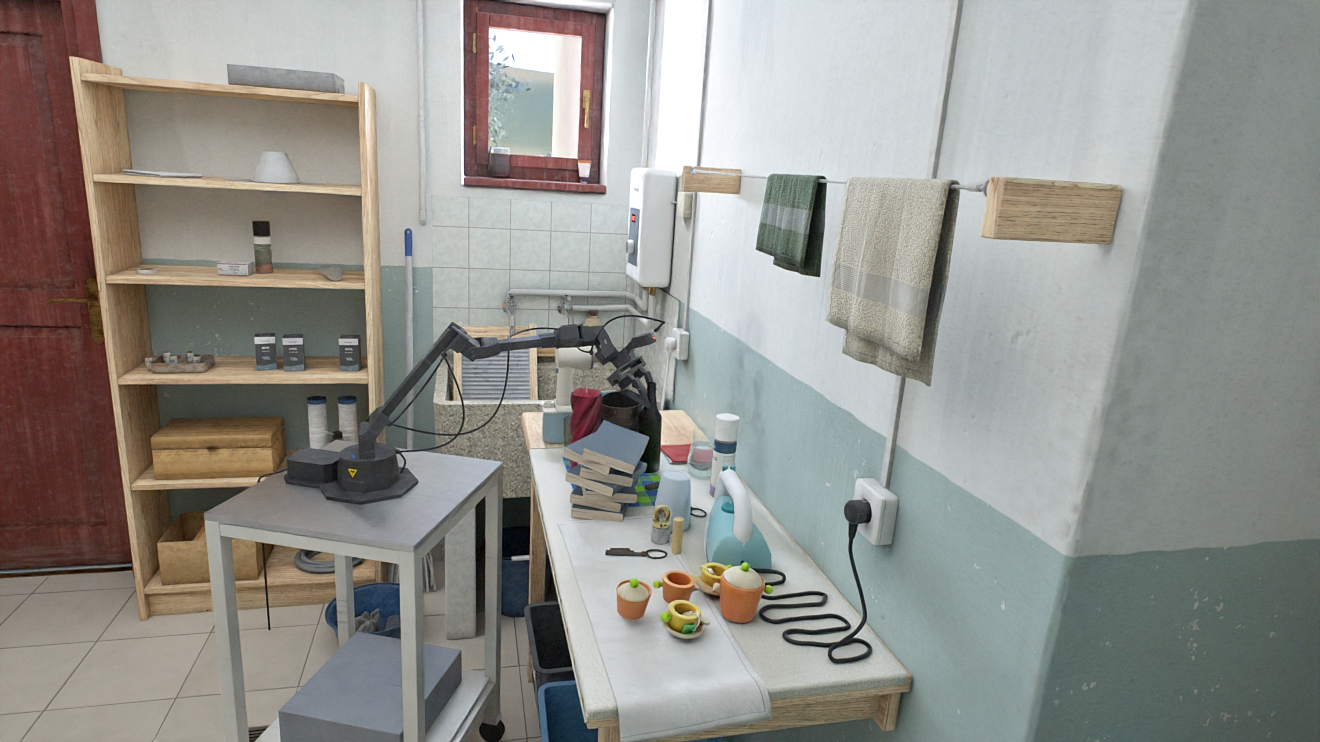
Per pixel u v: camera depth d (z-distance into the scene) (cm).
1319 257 84.1
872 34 128.2
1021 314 94.2
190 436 252.0
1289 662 101.3
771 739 171.3
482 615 276.3
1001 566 98.0
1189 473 88.1
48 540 284.7
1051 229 78.6
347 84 258.8
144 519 258.8
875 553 127.8
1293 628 99.7
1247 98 76.3
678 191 245.1
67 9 235.1
